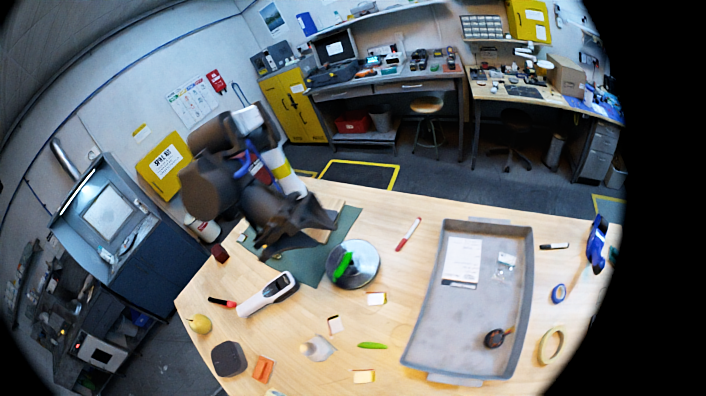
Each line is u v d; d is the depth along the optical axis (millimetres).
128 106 1610
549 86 551
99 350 756
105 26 1050
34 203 767
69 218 1077
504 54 943
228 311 575
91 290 1018
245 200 267
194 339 510
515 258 272
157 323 1529
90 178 1278
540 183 818
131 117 1658
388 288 439
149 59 1666
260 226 276
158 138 1931
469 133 1671
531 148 1046
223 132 256
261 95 2903
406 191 1618
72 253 871
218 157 240
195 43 2030
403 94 2052
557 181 676
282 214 239
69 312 786
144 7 1324
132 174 1741
